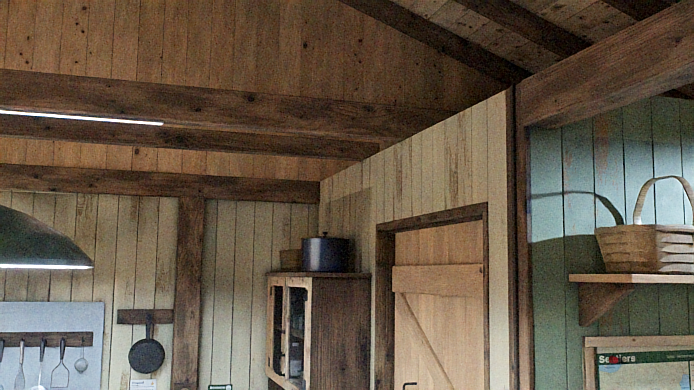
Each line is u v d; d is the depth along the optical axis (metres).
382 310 3.134
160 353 3.801
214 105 2.663
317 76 4.335
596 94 1.678
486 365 2.141
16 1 3.858
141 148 3.970
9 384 3.623
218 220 4.054
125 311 3.828
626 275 1.760
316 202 4.210
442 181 2.528
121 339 3.825
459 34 4.384
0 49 3.806
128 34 4.020
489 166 2.196
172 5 4.114
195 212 3.921
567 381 1.961
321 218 4.158
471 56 4.410
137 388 3.817
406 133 2.888
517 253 2.005
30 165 3.758
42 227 0.949
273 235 4.140
